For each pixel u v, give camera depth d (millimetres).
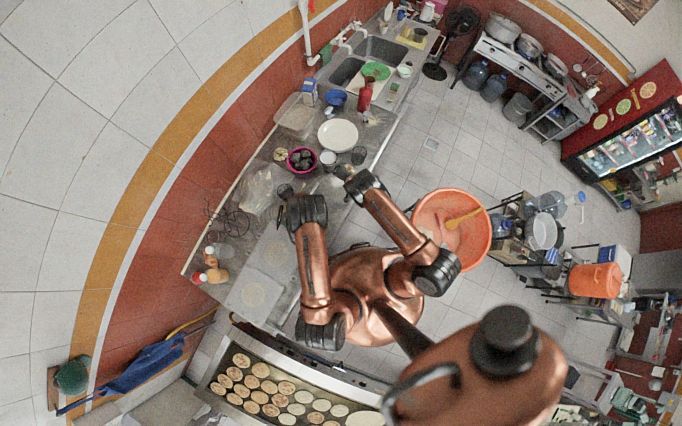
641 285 1448
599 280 1065
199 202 1043
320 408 954
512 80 2297
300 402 968
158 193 755
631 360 1170
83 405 461
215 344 1837
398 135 2341
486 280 1976
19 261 253
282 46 940
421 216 1704
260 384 1003
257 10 656
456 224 1591
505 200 2172
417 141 2326
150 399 1134
